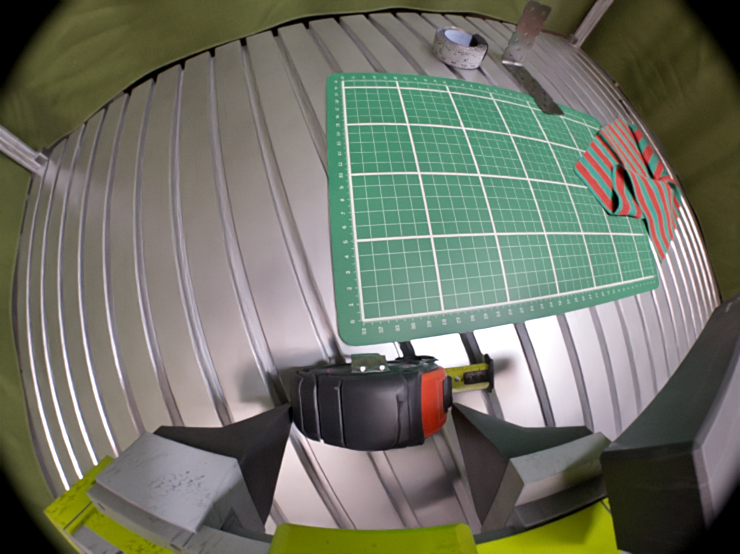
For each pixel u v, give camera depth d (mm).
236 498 53
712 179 199
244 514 55
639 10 163
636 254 202
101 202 164
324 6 233
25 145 128
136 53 169
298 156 188
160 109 191
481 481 74
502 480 60
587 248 193
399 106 204
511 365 168
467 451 93
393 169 188
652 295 201
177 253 165
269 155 199
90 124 183
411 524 146
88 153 174
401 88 211
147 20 138
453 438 154
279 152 187
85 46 110
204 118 191
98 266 152
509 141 209
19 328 121
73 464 105
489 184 194
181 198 172
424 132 200
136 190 173
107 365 137
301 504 134
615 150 226
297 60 216
